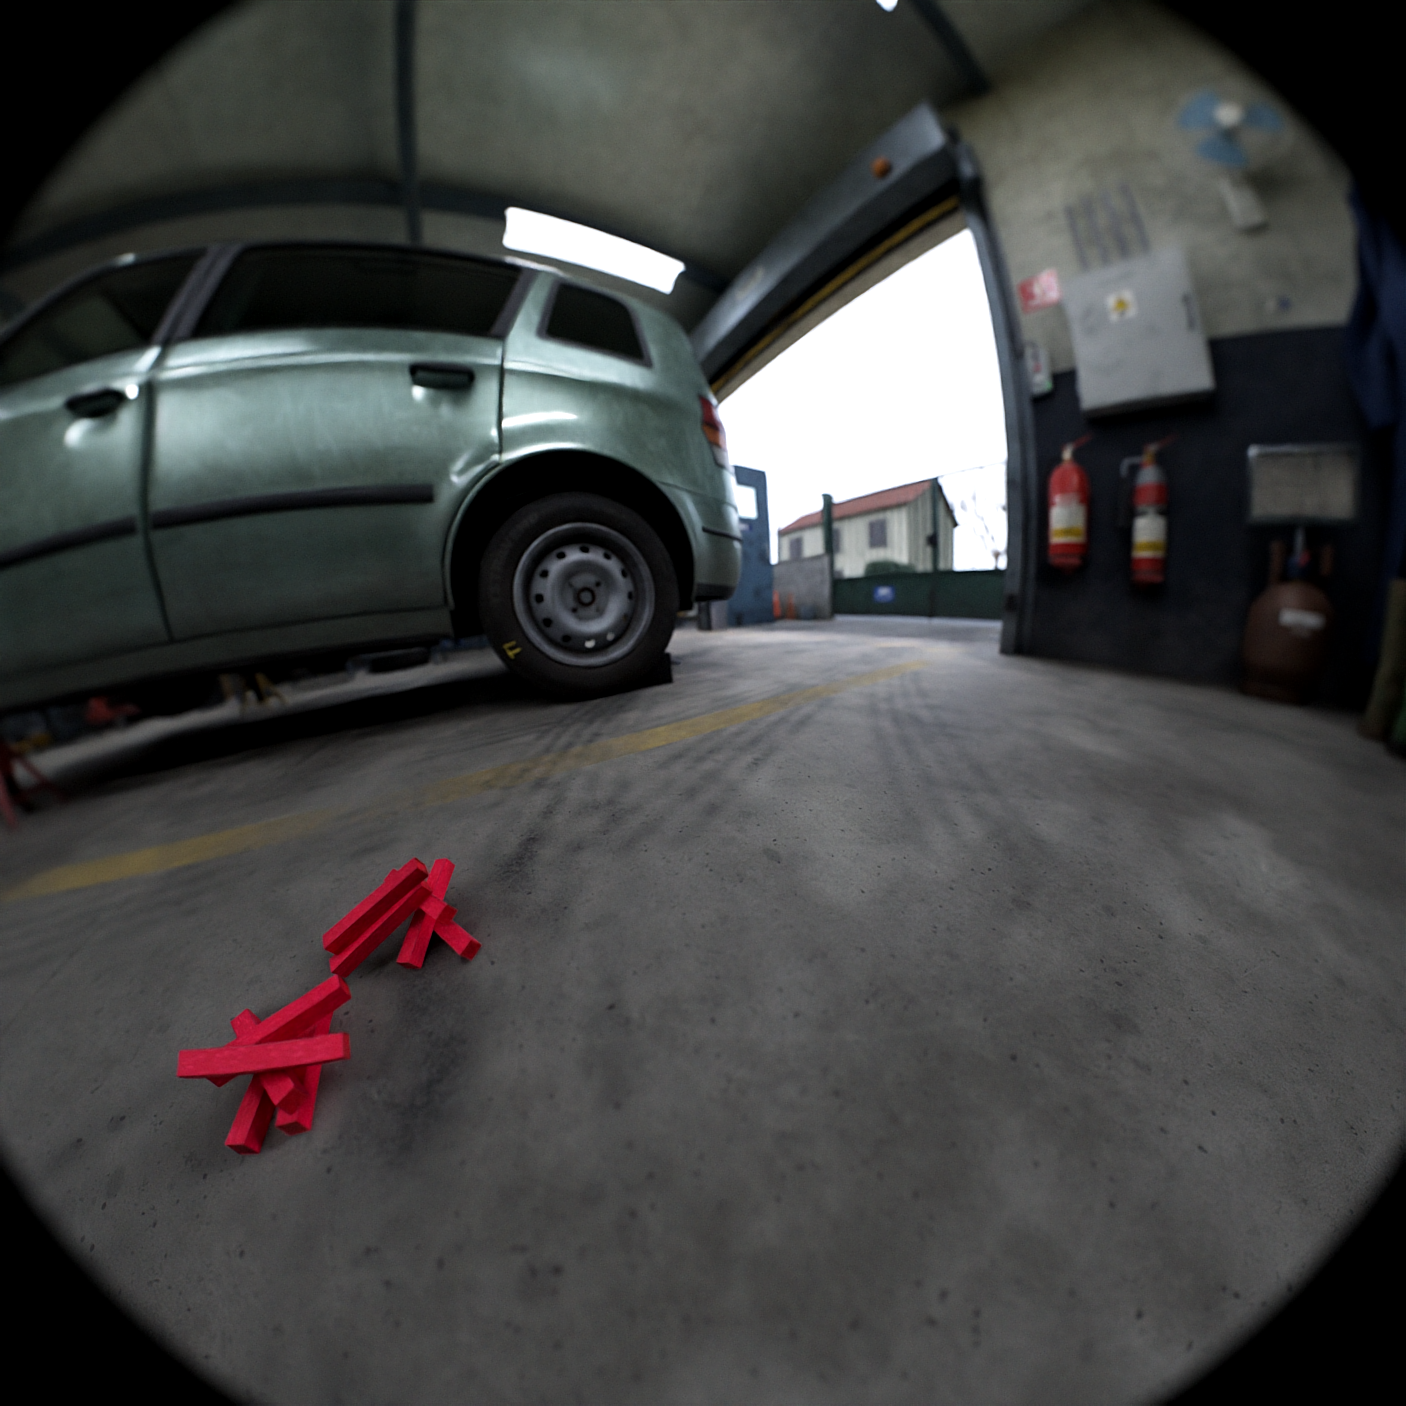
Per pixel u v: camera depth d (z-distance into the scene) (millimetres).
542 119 585
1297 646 319
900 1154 80
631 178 1002
